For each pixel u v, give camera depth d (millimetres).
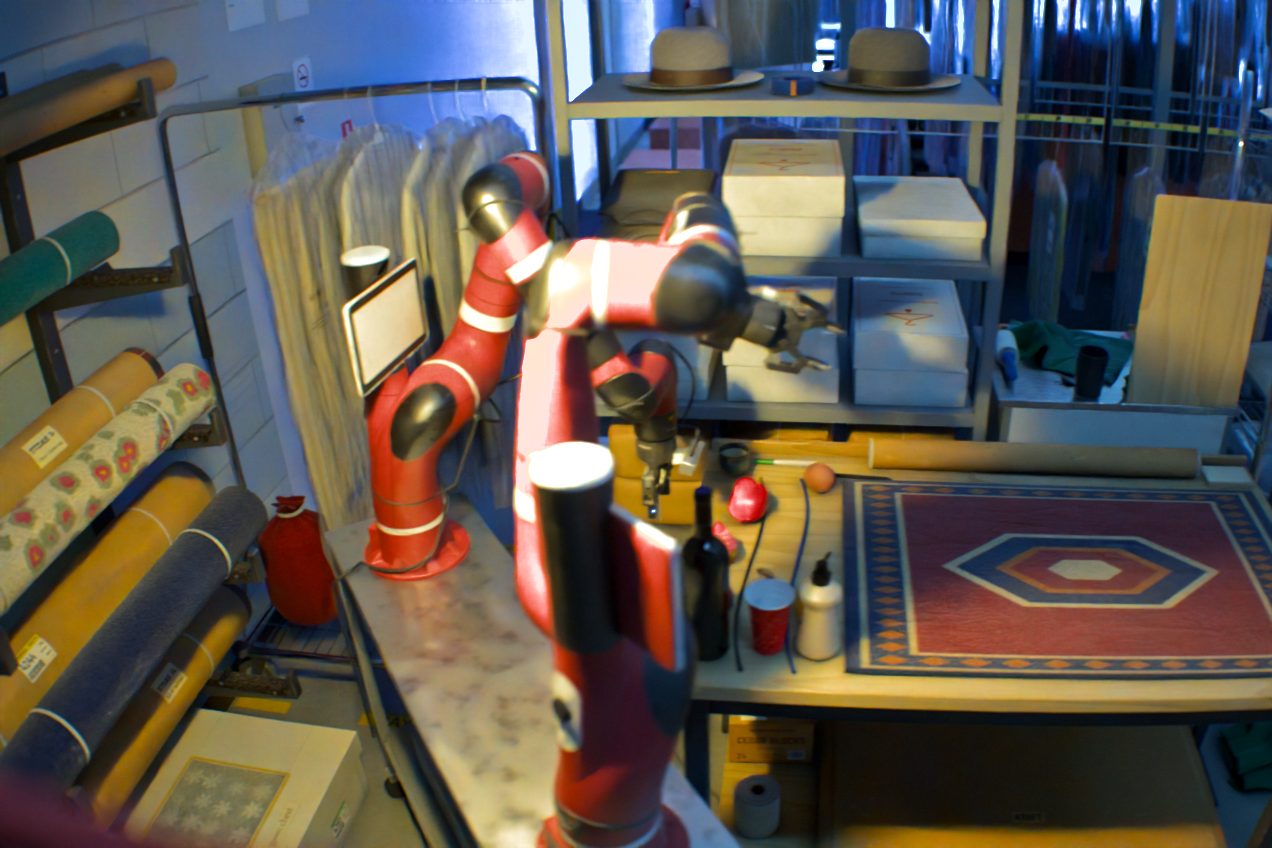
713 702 1643
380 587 1854
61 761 1468
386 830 2297
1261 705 1449
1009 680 1540
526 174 1623
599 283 1111
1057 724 1570
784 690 1556
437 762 1461
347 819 2272
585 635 1068
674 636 1009
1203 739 2305
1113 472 2036
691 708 1641
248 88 2597
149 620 1772
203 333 2424
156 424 1800
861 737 2166
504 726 1525
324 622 2732
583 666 1087
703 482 2119
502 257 1591
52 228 1908
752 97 1943
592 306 1121
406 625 1752
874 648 1622
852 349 2391
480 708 1562
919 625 1667
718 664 1617
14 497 1589
